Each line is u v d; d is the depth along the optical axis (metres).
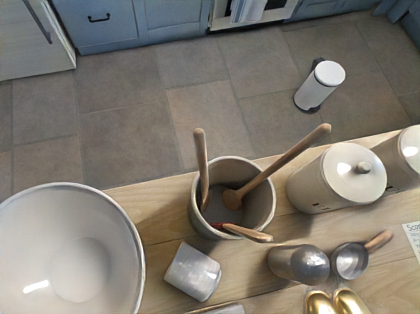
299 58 1.754
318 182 0.425
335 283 0.490
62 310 0.455
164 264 0.499
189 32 1.748
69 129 1.562
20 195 0.402
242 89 1.668
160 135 1.555
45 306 0.452
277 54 1.764
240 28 1.818
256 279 0.492
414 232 0.523
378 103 1.642
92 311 0.450
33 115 1.593
